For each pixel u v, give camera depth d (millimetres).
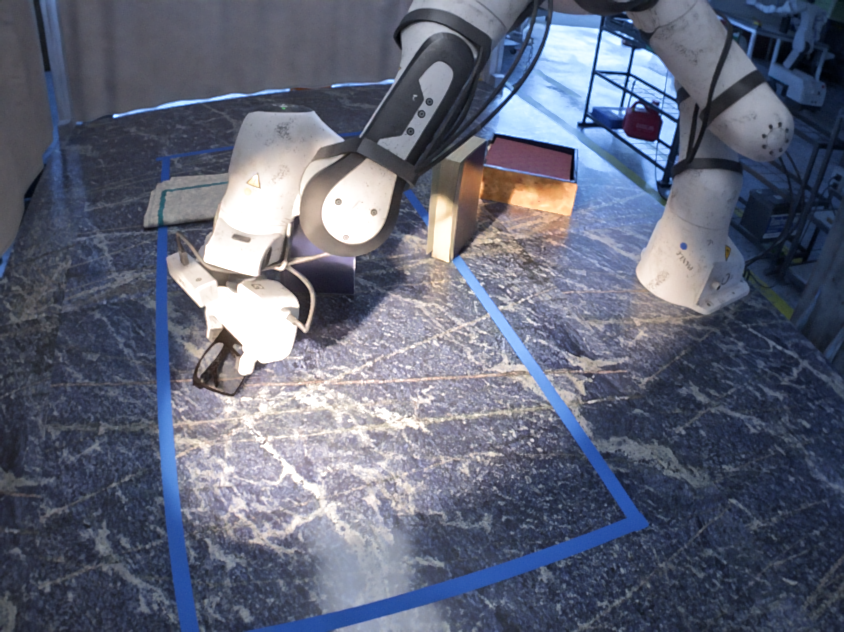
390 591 552
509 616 539
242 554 566
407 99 575
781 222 2654
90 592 502
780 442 731
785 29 5351
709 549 603
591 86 3734
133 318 823
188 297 870
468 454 692
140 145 1295
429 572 572
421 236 1044
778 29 5690
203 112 1464
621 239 1100
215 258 620
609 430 734
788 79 5407
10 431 637
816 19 5127
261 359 678
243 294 672
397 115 577
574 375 807
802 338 916
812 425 758
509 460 689
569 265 1013
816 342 1795
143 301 854
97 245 962
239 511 605
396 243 1021
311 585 549
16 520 546
